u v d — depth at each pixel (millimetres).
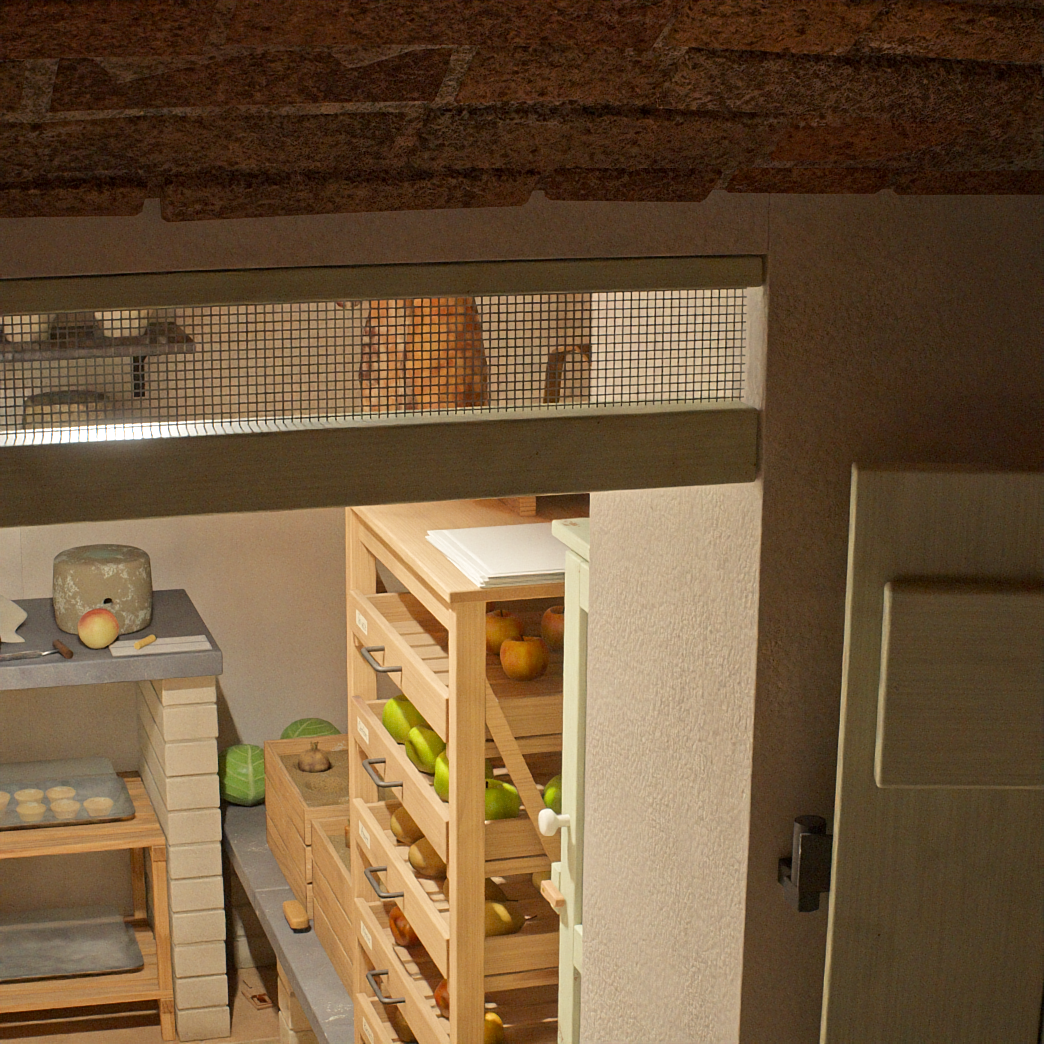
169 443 1293
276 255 1283
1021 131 1333
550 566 2755
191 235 1265
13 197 1207
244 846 4430
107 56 1073
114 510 1291
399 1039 3397
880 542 1329
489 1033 2959
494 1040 2962
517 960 2889
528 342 4275
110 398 4622
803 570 1433
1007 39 1193
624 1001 1733
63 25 1033
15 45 1045
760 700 1445
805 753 1464
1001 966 1390
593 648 1758
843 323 1402
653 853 1649
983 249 1421
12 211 1224
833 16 1146
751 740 1452
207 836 4428
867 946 1391
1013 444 1460
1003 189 1410
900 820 1370
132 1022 4600
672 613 1582
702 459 1398
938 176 1379
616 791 1724
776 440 1406
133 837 4410
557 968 2909
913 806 1367
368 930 3307
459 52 1153
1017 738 1331
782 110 1250
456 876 2794
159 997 4490
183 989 4485
